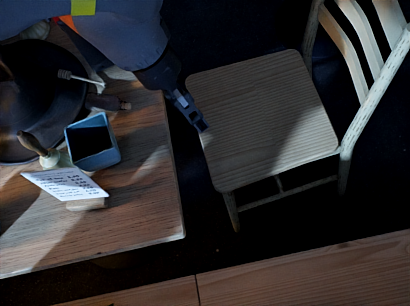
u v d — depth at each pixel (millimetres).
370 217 1453
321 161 1566
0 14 411
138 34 573
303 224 1483
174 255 1519
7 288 1579
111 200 828
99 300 1045
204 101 1227
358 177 1517
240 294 993
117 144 878
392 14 779
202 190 1602
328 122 1132
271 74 1225
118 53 591
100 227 809
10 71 834
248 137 1155
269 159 1118
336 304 948
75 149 813
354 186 1506
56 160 824
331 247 1000
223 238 1513
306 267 991
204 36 1903
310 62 1291
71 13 458
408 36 732
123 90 932
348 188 1507
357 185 1506
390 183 1488
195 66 1844
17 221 846
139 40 580
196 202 1587
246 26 1884
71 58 982
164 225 788
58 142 891
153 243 790
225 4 1958
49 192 777
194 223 1554
